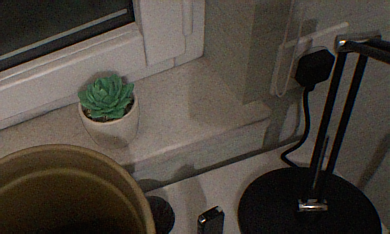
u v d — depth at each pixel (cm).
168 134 56.8
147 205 39.6
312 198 52.1
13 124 66.3
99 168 46.2
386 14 48.9
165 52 58.7
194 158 63.7
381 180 84.6
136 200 41.4
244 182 61.2
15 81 57.3
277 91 50.0
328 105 41.3
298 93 56.9
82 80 59.4
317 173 48.9
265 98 56.2
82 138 60.8
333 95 40.3
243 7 46.5
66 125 63.3
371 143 71.9
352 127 66.6
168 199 63.1
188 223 59.8
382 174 82.5
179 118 58.0
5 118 61.9
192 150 56.8
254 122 54.9
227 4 50.2
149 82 63.8
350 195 53.9
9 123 65.9
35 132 64.3
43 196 53.2
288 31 47.7
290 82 53.3
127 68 59.4
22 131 65.2
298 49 49.0
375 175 82.2
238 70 53.6
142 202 39.9
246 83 53.0
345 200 53.6
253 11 44.6
